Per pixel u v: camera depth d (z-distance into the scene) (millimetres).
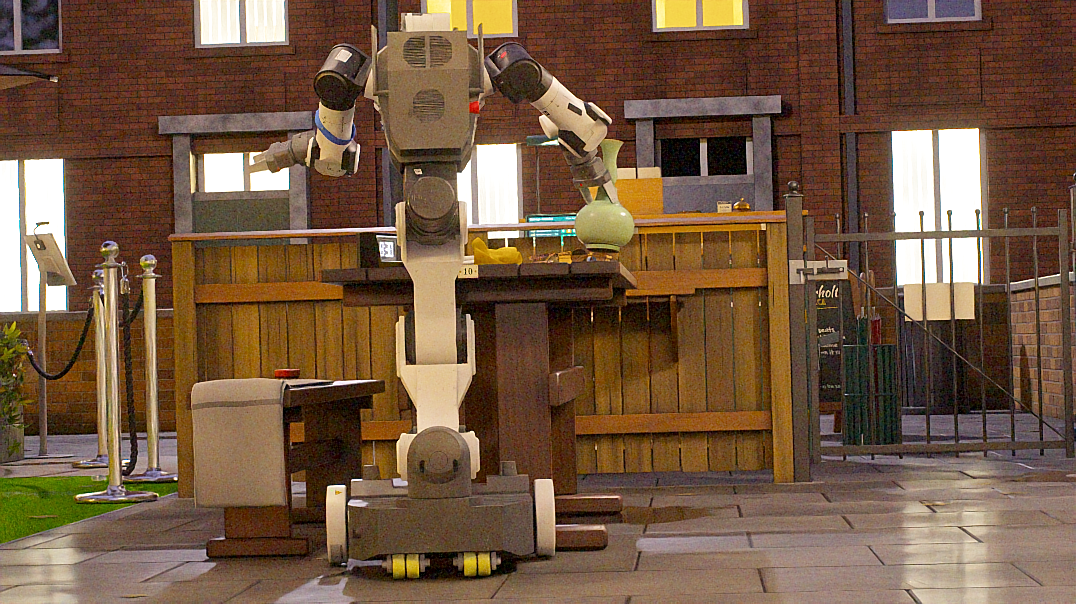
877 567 6167
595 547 6904
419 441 6151
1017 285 17658
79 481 11567
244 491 6730
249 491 6726
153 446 11311
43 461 13946
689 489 9613
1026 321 17456
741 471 10816
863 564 6248
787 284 9767
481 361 8384
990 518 7665
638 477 10561
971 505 8273
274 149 7001
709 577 6027
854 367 12216
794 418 9790
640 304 9873
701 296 9860
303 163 6987
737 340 9850
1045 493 8776
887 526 7462
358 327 9936
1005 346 18401
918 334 17631
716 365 9853
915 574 5962
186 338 9898
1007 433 14025
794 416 9790
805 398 9788
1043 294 16557
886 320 18455
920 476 10035
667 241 9871
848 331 14454
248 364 9959
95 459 13013
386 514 6129
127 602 5818
